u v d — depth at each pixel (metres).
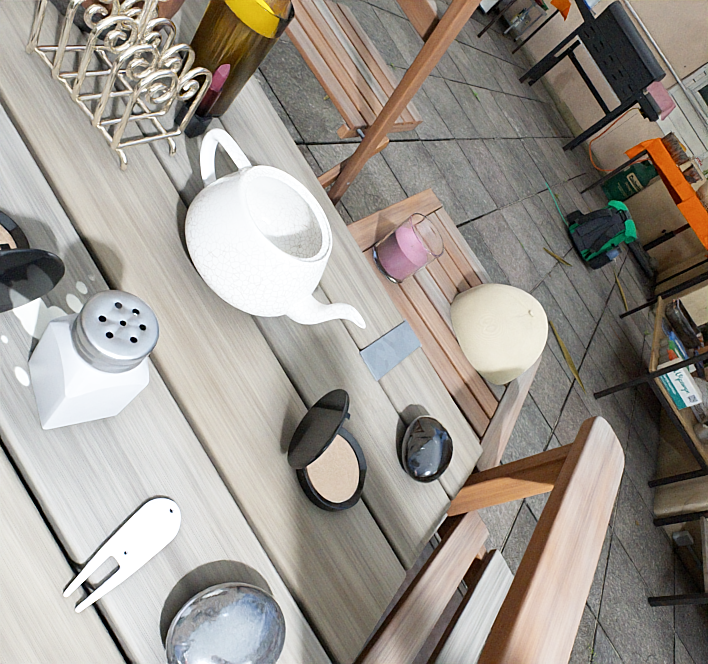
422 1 0.671
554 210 3.582
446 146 2.587
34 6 0.414
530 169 3.641
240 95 0.564
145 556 0.286
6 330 0.292
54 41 0.413
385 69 1.152
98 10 0.350
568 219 3.536
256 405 0.392
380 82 1.092
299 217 0.461
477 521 0.733
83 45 0.408
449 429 0.557
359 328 0.526
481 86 3.735
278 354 0.435
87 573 0.264
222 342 0.396
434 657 0.575
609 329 3.202
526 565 0.399
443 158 2.478
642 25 5.338
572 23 5.708
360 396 0.480
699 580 2.319
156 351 0.354
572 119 5.836
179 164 0.450
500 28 5.668
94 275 0.346
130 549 0.282
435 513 0.480
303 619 0.341
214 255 0.367
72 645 0.250
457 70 3.454
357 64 1.047
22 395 0.283
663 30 5.273
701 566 2.274
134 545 0.285
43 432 0.282
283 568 0.349
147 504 0.300
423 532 0.458
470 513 0.730
